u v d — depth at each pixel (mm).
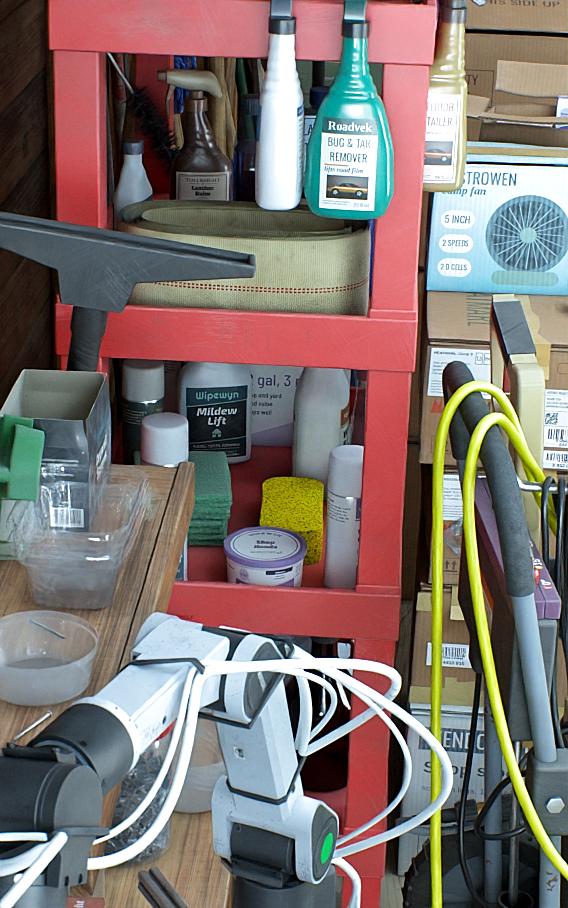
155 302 2338
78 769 1104
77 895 1507
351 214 2199
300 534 2598
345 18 2091
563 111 2996
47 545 1981
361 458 2476
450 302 2776
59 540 1993
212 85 2729
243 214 2410
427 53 2159
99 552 1969
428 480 2898
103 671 1737
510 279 2813
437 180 2287
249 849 1547
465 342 2634
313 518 2637
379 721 2528
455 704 2861
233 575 2524
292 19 2122
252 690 1314
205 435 2906
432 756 2240
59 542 1989
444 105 2251
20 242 2063
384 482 2386
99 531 2016
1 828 1096
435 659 2219
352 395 3150
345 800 2762
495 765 2568
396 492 2390
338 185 2184
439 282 2819
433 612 2210
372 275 2279
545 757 2116
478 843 2672
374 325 2297
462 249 2797
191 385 2871
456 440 2364
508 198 2764
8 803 1094
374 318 2296
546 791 2123
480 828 2422
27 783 1095
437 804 1484
